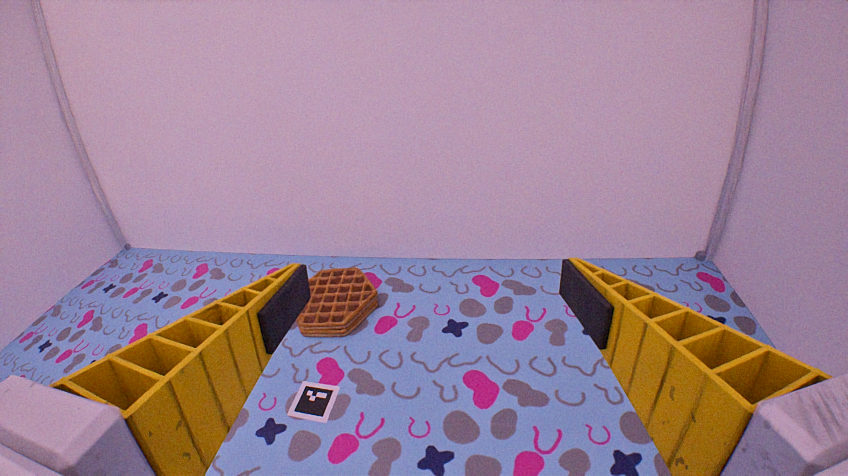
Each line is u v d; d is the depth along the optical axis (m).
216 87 0.723
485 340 0.606
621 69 0.564
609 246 0.745
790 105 0.415
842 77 0.298
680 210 0.668
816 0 0.311
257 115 0.742
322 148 0.756
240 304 0.085
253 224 0.902
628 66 0.558
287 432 0.474
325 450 0.446
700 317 0.059
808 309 0.383
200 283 0.846
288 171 0.800
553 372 0.524
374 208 0.808
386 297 0.740
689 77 0.538
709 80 0.530
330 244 0.884
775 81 0.442
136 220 1.002
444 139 0.699
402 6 0.584
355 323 0.662
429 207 0.781
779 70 0.427
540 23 0.556
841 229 0.325
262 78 0.696
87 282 0.895
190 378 0.052
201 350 0.056
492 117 0.659
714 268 0.665
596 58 0.565
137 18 0.660
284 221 0.876
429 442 0.448
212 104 0.746
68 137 0.846
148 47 0.695
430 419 0.481
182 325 0.067
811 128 0.374
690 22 0.490
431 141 0.706
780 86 0.432
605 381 0.489
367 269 0.837
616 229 0.722
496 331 0.621
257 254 0.949
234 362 0.067
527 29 0.566
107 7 0.652
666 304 0.068
